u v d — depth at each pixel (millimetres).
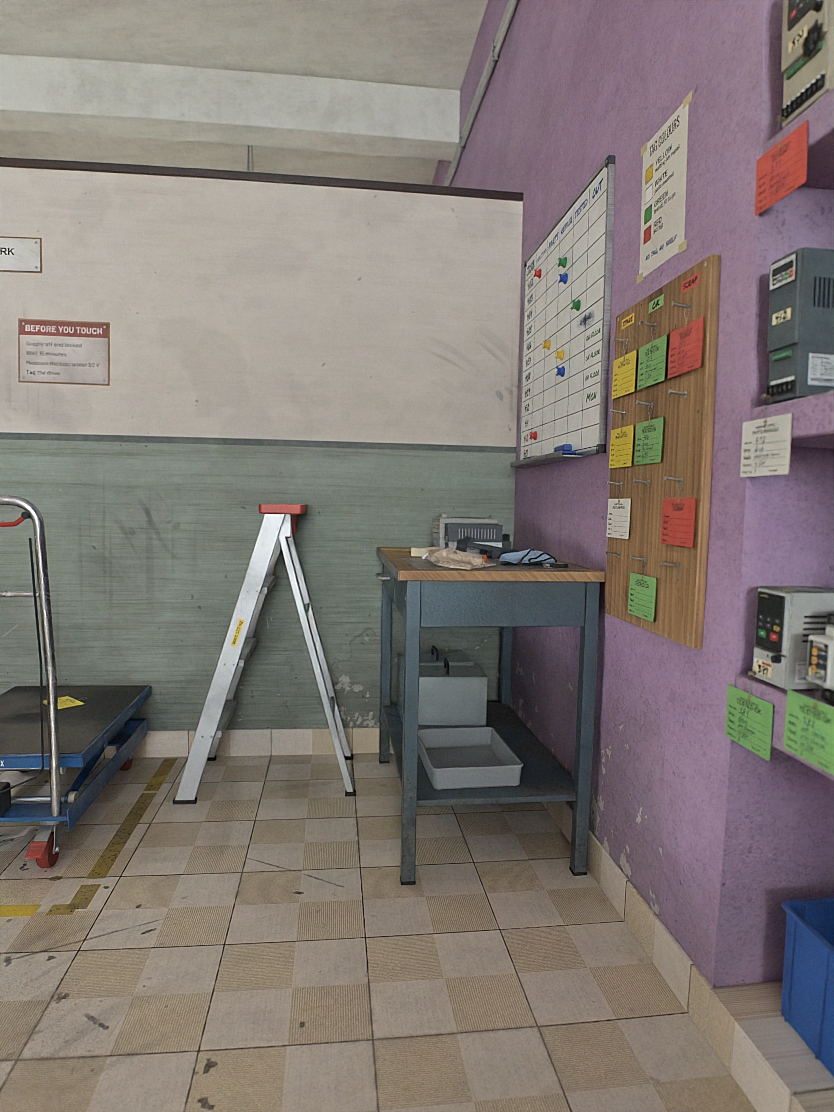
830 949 1037
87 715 2170
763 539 1184
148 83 3753
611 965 1456
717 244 1260
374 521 2632
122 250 2438
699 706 1314
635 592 1542
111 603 2534
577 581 1743
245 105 3828
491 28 3158
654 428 1457
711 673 1274
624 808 1647
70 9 3309
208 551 2563
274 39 3543
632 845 1599
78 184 2401
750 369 1159
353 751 2689
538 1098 1114
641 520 1530
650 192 1532
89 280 2432
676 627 1367
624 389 1608
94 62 3708
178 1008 1300
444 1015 1302
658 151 1492
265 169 4990
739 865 1230
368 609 2657
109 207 2420
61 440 2465
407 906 1664
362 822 2106
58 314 2428
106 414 2477
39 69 3675
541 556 1925
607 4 1775
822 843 1249
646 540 1504
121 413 2484
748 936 1245
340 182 2503
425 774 1928
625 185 1669
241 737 2629
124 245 2438
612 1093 1125
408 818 1747
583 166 1957
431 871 1829
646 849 1526
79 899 1649
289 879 1773
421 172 5001
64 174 2392
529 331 2453
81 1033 1226
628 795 1626
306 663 2644
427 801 1760
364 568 2642
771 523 1183
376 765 2572
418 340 2598
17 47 3596
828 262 1037
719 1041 1202
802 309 1037
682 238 1389
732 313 1213
